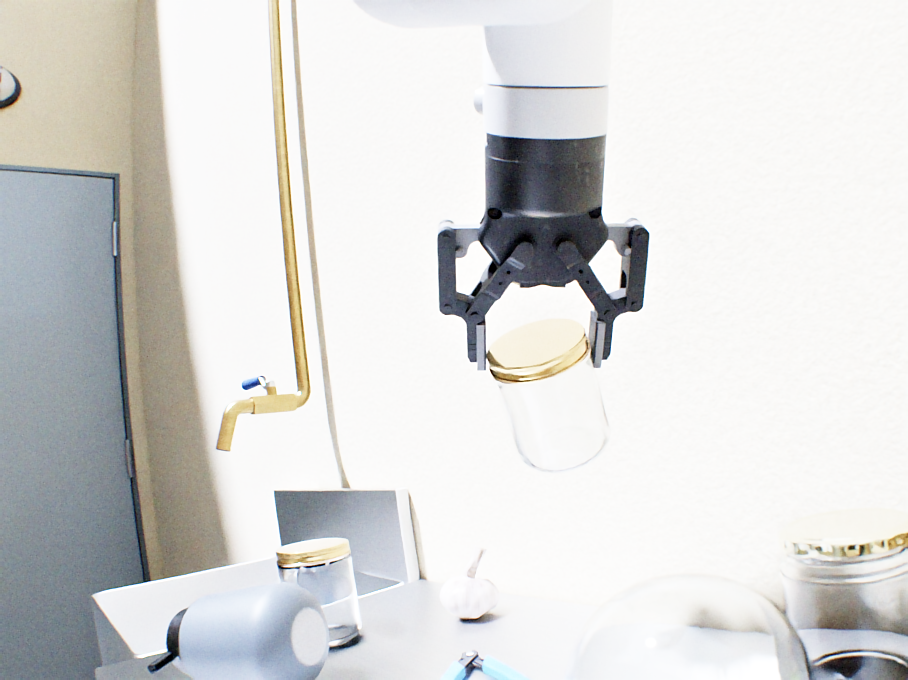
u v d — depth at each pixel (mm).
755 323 431
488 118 344
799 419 408
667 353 491
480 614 556
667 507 494
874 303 364
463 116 672
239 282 1230
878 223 359
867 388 370
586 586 563
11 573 1669
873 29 347
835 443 388
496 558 660
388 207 793
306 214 980
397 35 767
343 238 887
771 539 424
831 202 382
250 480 1229
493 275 391
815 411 398
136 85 2147
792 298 408
